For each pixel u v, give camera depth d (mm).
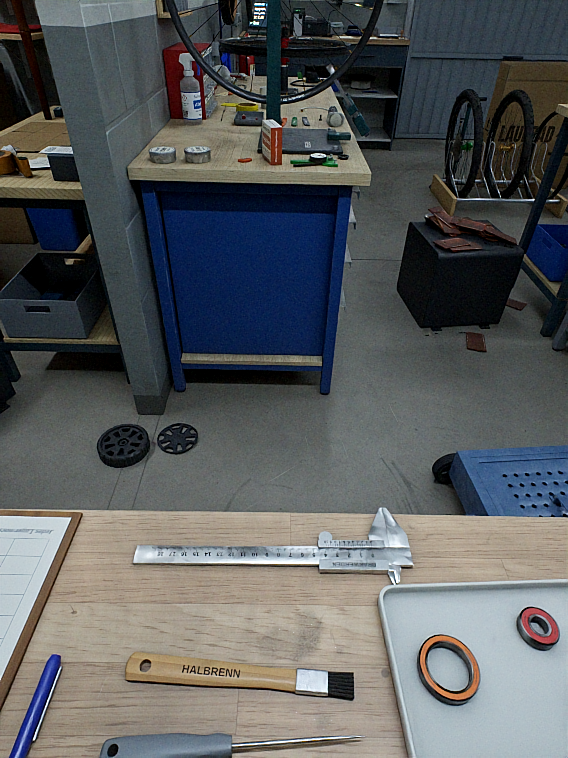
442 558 403
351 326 2327
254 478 1585
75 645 344
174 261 1591
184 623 357
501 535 422
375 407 1872
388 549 402
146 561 391
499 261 2130
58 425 1757
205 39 2621
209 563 391
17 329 1784
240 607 367
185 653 341
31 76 2677
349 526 425
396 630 354
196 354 1836
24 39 1931
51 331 1790
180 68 1733
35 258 1988
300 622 360
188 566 392
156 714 313
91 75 1109
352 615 365
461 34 4802
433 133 5378
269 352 1834
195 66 1729
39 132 1911
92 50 1092
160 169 1335
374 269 2817
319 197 1454
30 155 1678
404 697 320
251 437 1731
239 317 1732
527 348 2213
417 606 368
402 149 5026
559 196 3527
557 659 342
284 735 305
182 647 344
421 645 346
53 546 399
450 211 3503
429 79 5045
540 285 2320
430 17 4716
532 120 3141
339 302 1643
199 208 1477
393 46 4382
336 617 363
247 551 399
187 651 342
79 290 2008
